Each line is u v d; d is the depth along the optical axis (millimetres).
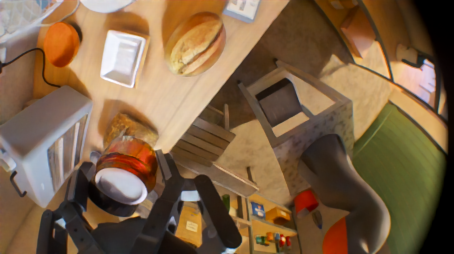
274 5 224
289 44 902
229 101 1264
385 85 689
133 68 329
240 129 1389
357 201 235
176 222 105
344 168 320
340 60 815
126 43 306
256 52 1004
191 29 231
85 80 395
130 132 391
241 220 1187
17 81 343
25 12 221
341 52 774
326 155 391
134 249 68
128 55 321
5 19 163
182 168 1363
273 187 1756
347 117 367
